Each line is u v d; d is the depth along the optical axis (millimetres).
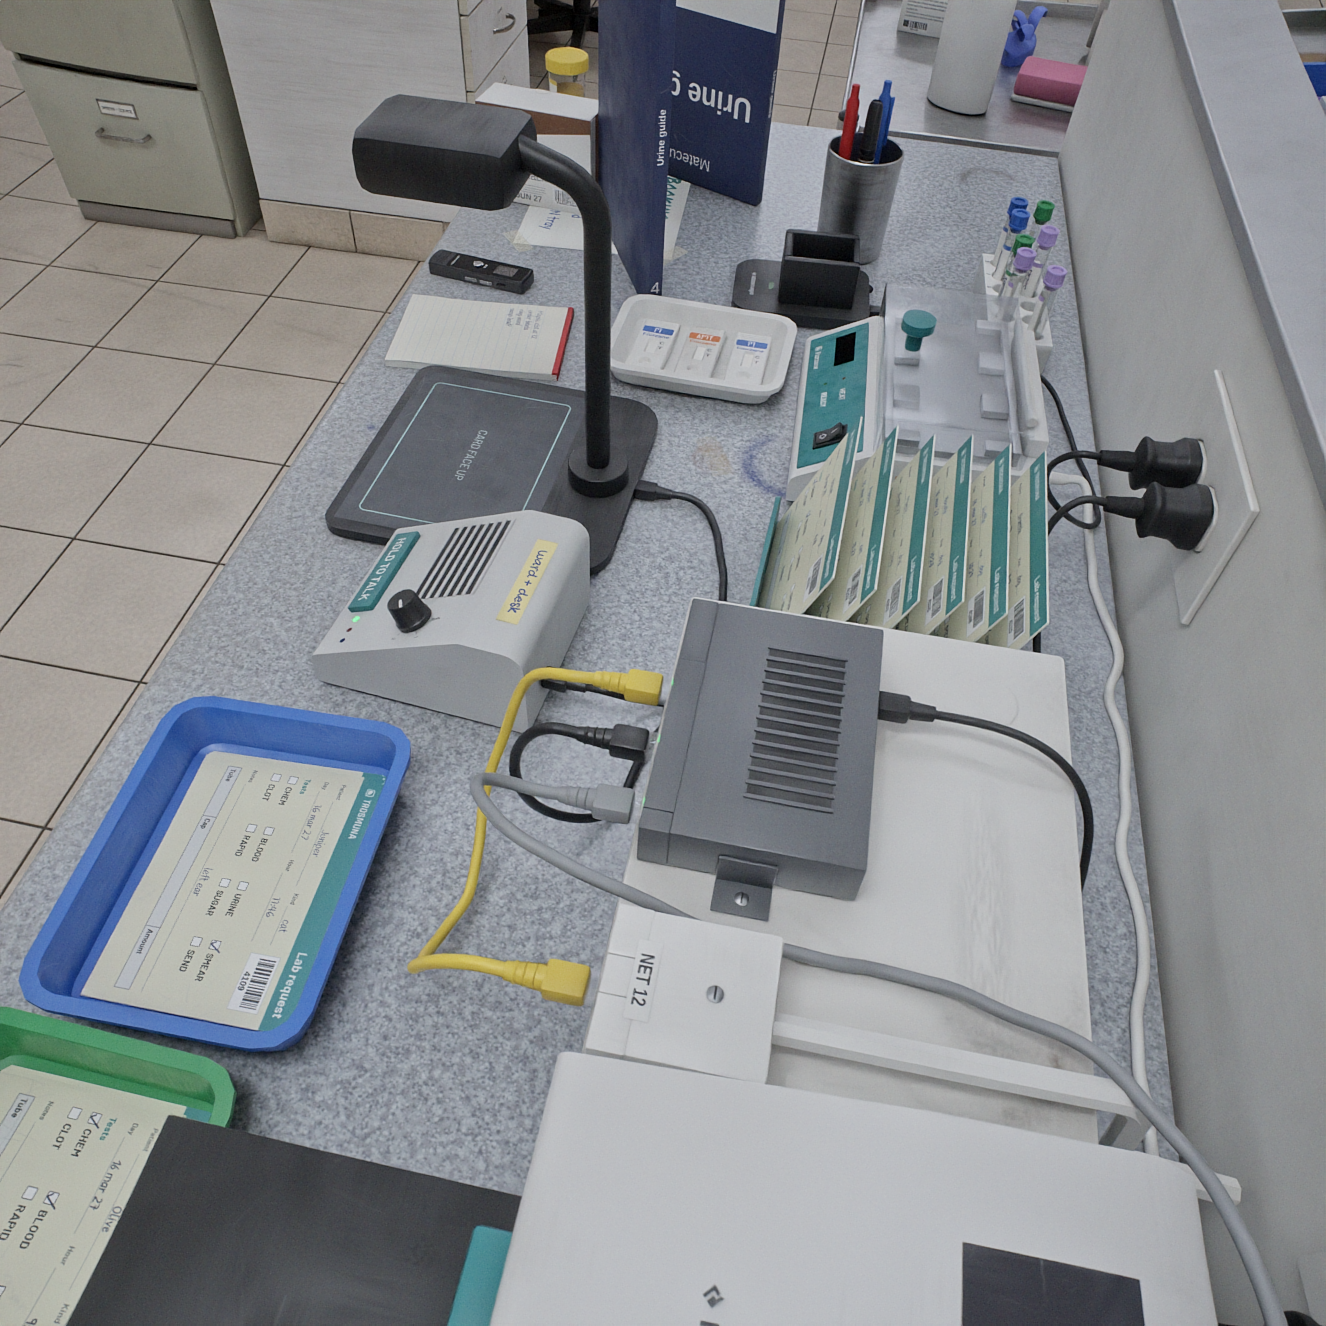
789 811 421
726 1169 273
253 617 665
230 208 2652
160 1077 460
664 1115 283
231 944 517
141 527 2019
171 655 643
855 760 438
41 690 1758
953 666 510
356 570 695
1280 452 506
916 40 1454
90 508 2048
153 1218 294
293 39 2327
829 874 412
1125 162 873
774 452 791
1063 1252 256
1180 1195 271
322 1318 280
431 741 608
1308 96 694
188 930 521
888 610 582
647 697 473
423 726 615
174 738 568
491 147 561
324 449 774
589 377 679
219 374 2343
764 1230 262
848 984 403
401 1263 290
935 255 989
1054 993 404
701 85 987
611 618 676
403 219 2600
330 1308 282
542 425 787
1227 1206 331
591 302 637
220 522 2036
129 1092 472
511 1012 507
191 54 2388
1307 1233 380
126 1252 289
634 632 669
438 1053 493
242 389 2310
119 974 505
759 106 968
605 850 566
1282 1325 308
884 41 1447
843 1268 255
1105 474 784
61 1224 434
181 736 574
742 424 812
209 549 1987
